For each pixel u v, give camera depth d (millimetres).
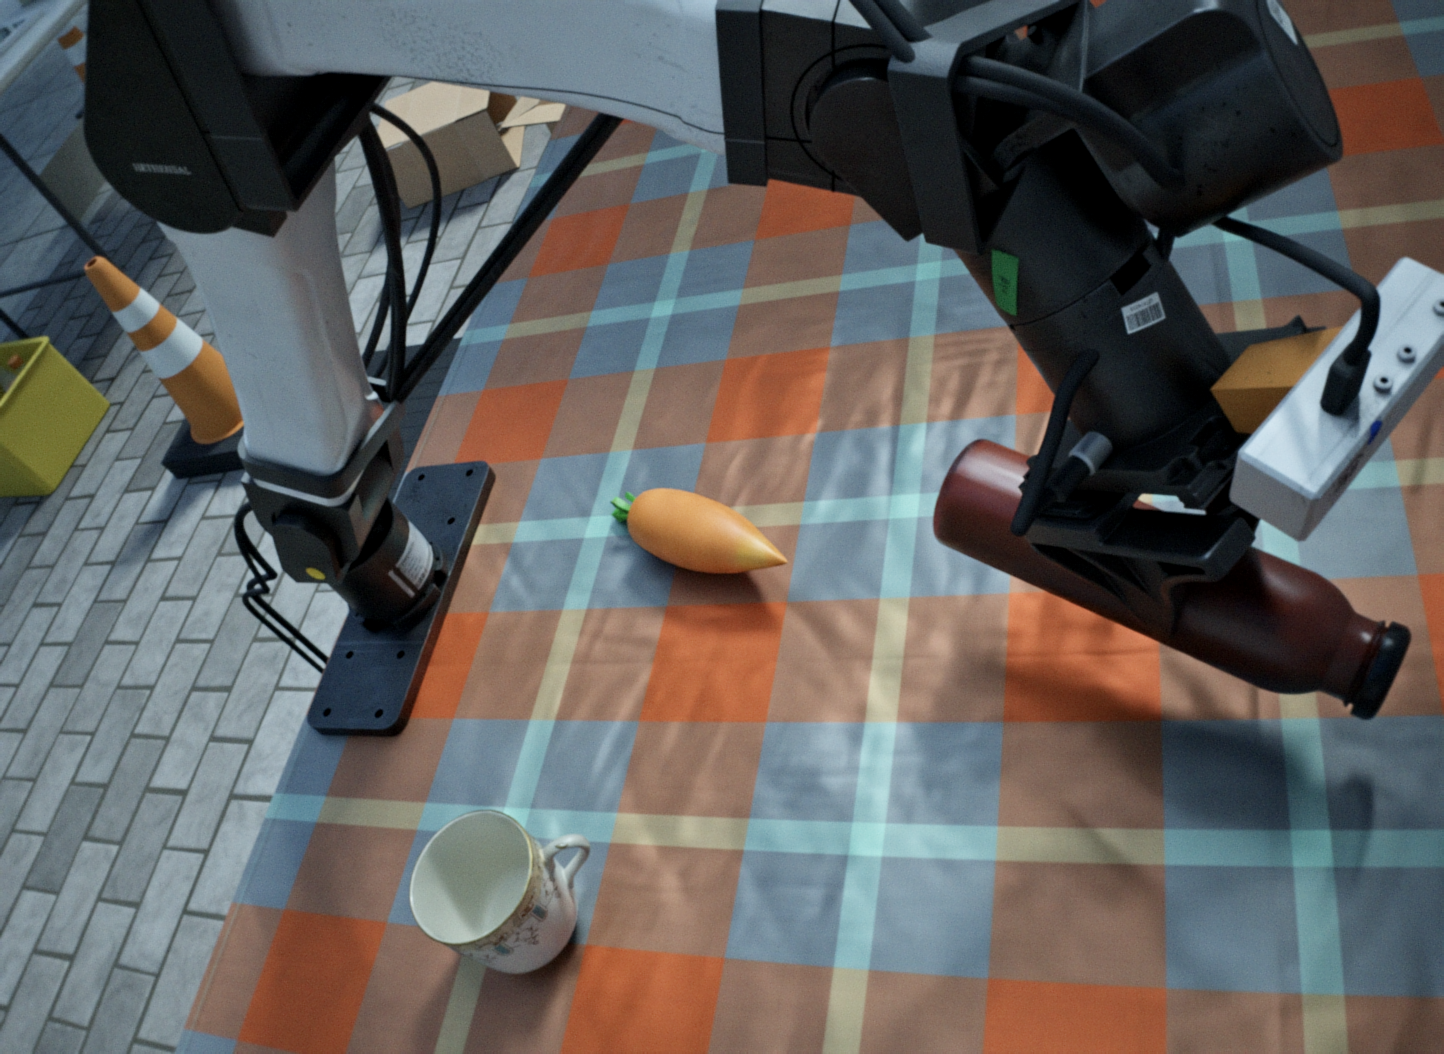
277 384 520
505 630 678
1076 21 327
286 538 609
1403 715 467
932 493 629
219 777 1894
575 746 610
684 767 579
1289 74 296
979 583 584
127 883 1822
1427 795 444
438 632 693
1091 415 379
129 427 2709
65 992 1727
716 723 588
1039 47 336
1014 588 575
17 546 2574
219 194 391
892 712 557
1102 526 390
